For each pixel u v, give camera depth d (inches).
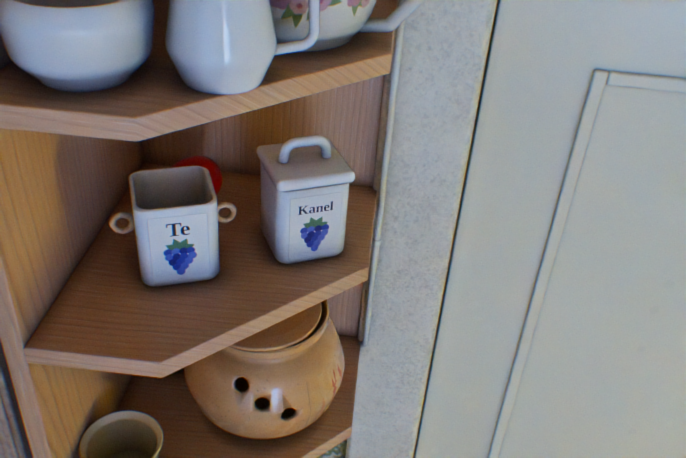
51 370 26.19
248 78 20.10
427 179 32.93
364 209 32.14
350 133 32.37
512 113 31.82
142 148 33.64
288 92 21.71
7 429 26.21
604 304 37.32
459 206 35.50
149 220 24.93
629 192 33.56
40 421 25.83
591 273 36.29
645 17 29.06
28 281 23.67
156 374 24.01
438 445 44.39
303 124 32.30
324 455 45.58
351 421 34.36
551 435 43.10
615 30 29.45
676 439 42.46
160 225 25.17
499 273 36.74
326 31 22.64
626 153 32.47
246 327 25.66
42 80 19.43
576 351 39.25
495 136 32.50
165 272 26.35
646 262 35.66
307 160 27.43
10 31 18.33
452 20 28.79
